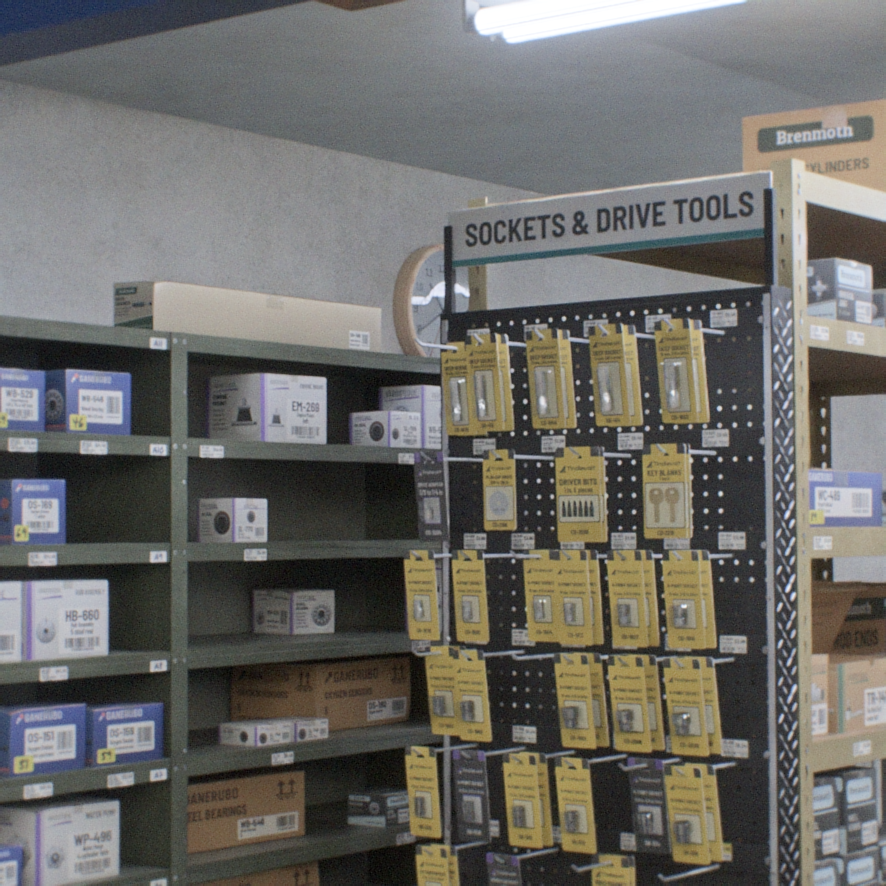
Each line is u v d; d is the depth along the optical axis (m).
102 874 3.467
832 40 3.988
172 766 3.552
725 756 3.108
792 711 3.095
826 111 3.914
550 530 3.319
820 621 3.457
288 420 3.847
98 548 3.442
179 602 3.578
